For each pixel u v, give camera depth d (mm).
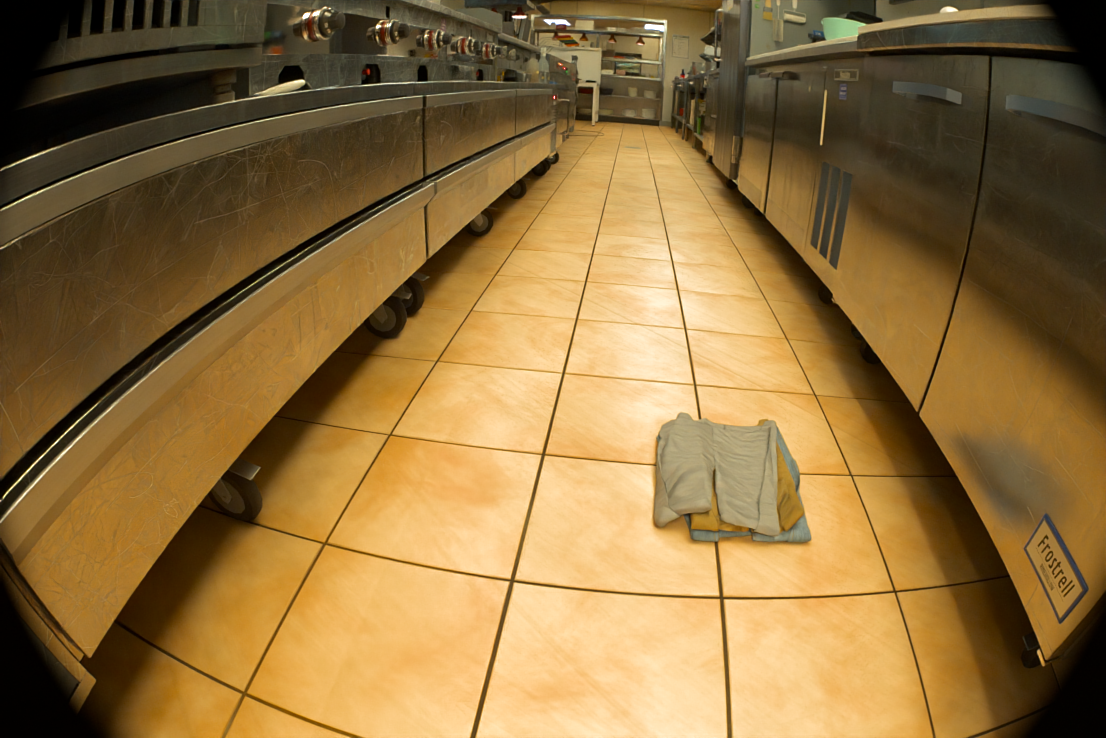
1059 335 471
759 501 858
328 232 882
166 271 482
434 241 1411
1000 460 587
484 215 2211
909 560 741
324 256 808
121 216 395
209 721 450
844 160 1350
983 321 668
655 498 896
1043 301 508
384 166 1037
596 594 727
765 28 2498
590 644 649
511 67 3085
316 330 857
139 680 462
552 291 1724
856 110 1230
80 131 740
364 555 762
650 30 8538
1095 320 394
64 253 323
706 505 805
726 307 1672
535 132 2560
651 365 1325
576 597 721
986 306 660
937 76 739
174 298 502
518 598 716
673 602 712
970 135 665
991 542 742
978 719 436
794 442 1054
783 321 1599
